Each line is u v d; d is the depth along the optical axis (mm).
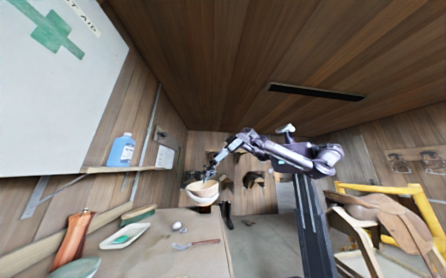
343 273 841
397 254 1297
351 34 710
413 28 677
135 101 818
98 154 575
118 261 379
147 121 982
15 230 339
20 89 201
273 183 2584
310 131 2658
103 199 617
